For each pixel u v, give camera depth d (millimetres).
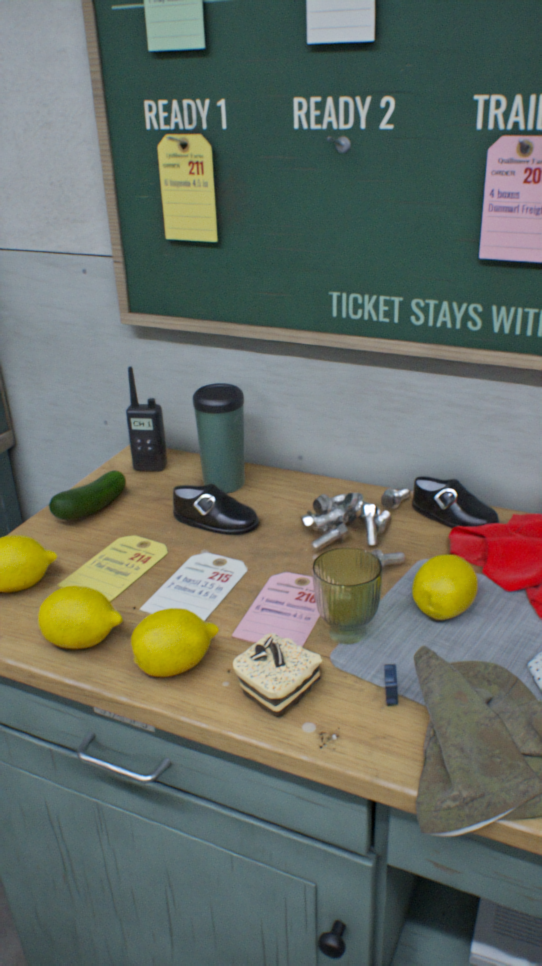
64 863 1166
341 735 844
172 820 1001
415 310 1140
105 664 956
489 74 968
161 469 1386
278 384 1319
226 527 1195
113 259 1310
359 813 849
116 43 1149
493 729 808
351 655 950
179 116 1159
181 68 1126
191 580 1098
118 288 1331
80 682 930
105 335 1425
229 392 1264
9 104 1297
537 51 936
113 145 1224
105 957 1250
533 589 1040
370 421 1278
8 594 1089
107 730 976
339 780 810
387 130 1047
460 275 1092
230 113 1125
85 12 1142
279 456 1383
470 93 987
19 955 1538
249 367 1328
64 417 1556
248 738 845
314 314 1209
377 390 1248
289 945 1012
